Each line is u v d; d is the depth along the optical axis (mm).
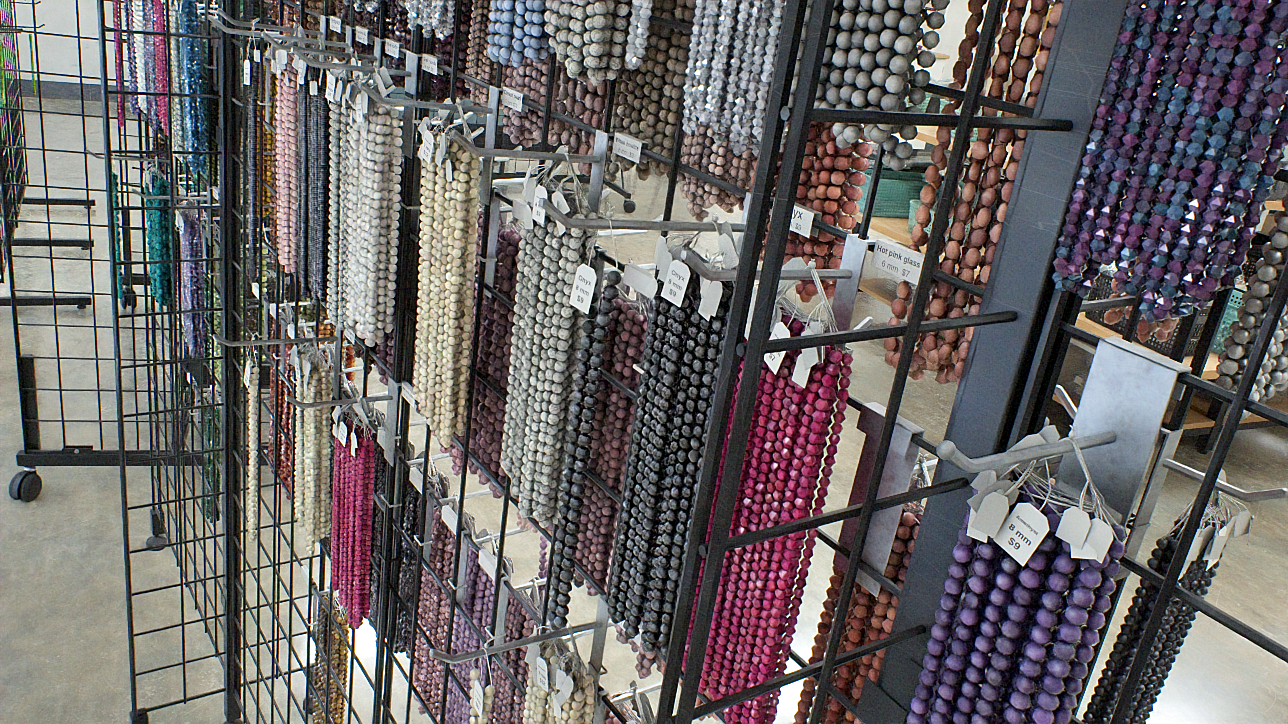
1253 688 2336
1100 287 3054
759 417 501
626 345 701
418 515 1051
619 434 715
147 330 2064
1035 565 378
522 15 663
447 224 767
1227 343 482
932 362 484
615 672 2078
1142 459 384
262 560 2257
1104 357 391
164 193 1693
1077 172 387
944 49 8834
